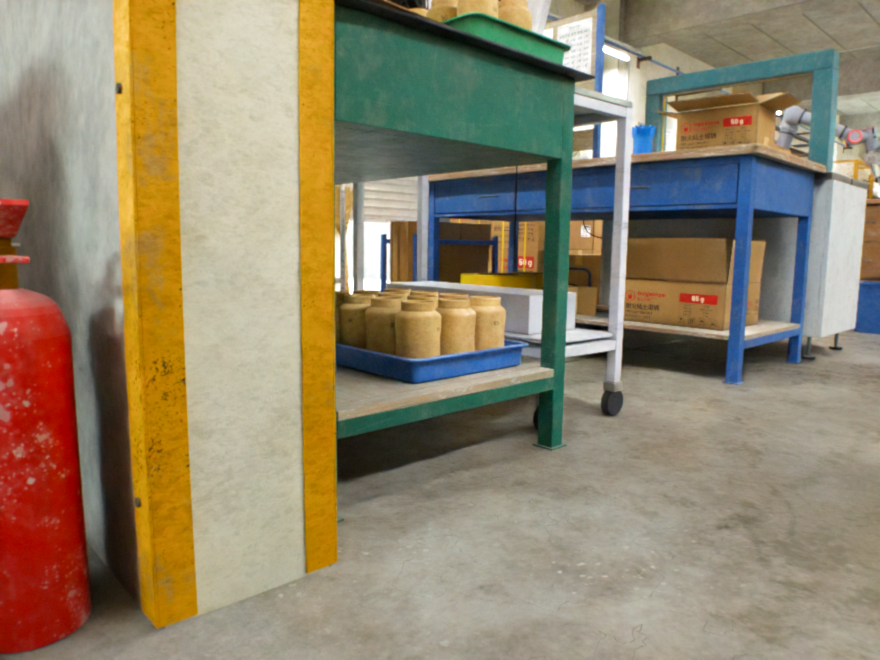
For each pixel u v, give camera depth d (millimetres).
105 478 829
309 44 773
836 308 2673
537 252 3781
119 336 735
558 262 1365
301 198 789
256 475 791
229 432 760
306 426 829
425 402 1140
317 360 830
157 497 704
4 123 1158
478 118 1157
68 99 824
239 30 716
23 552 659
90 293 810
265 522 806
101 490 849
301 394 823
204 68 694
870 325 3510
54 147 894
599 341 1650
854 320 2895
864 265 3750
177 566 727
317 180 802
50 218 939
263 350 780
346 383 1220
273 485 809
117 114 673
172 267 690
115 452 785
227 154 723
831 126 2677
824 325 2578
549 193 1365
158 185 670
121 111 663
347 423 1027
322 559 868
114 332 748
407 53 1032
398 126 1035
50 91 892
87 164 779
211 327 732
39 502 666
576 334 1653
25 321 647
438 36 1072
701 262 2270
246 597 798
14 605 661
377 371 1291
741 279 2088
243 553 789
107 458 814
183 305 707
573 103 1344
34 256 1040
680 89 3122
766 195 2142
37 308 662
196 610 749
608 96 1544
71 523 704
